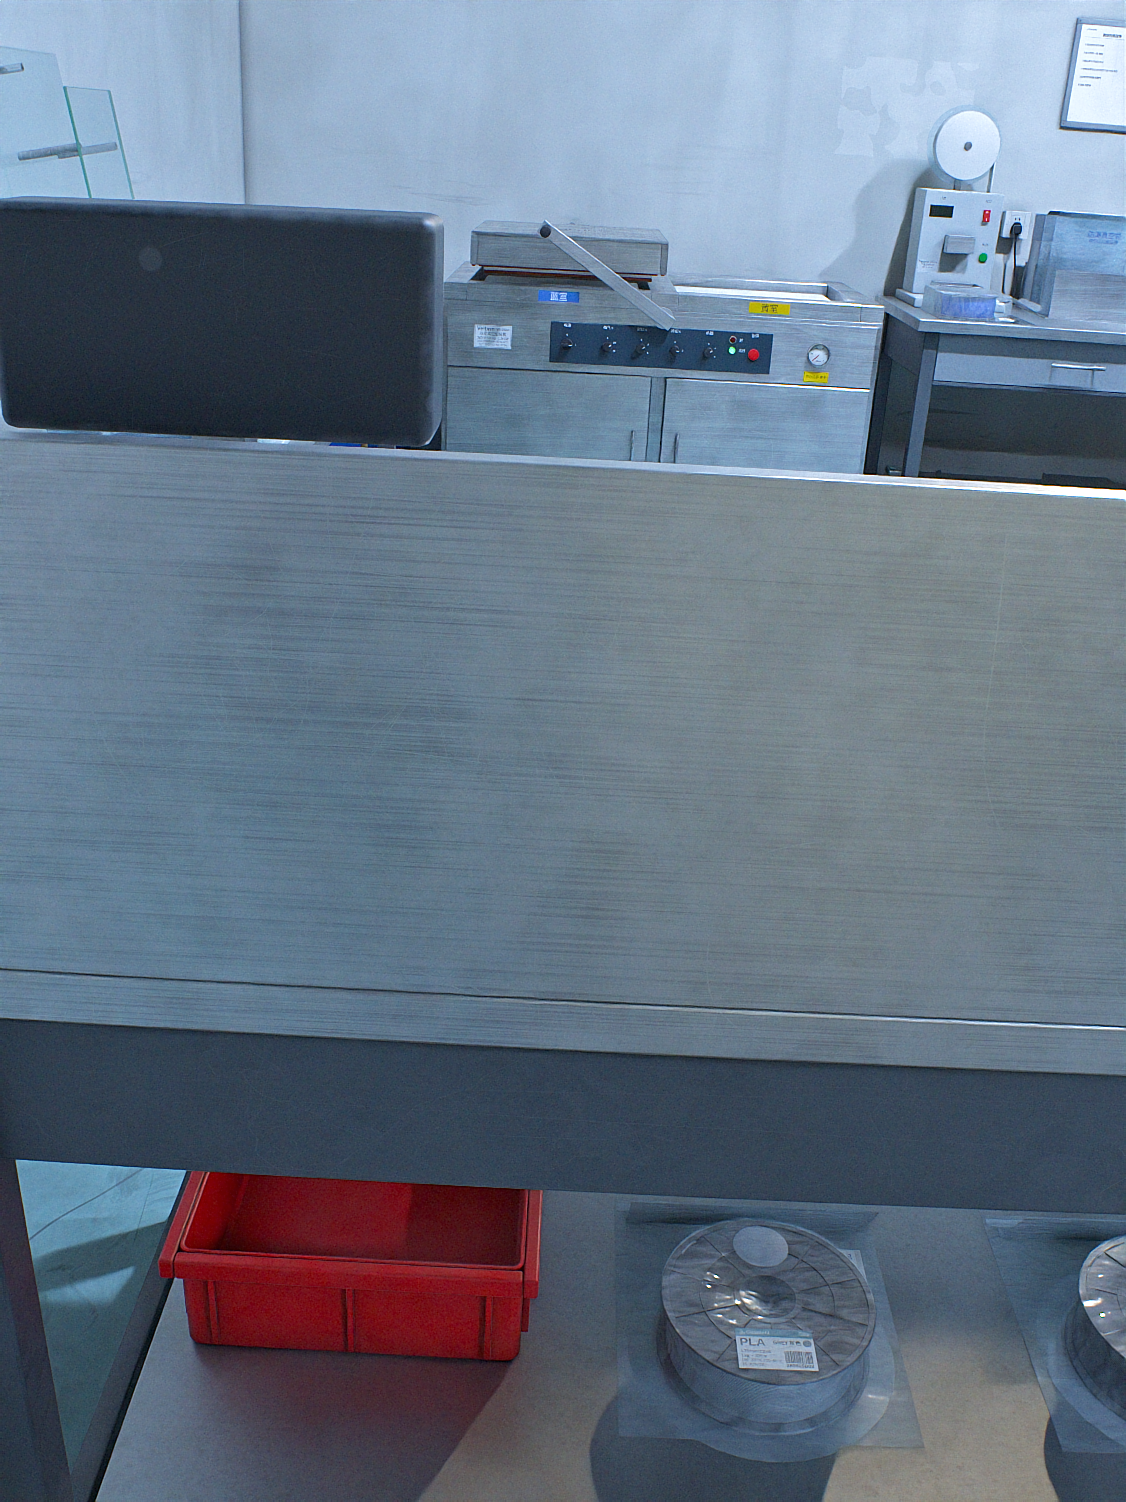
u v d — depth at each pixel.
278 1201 1.431
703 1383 1.220
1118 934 0.739
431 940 0.747
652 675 0.681
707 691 0.684
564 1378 1.250
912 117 4.507
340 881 0.733
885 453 4.981
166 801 0.714
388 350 0.723
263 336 0.721
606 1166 0.877
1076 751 0.694
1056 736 0.691
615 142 4.557
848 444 4.130
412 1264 1.212
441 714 0.691
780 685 0.682
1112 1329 1.241
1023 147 4.538
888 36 4.406
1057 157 4.549
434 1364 1.257
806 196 4.618
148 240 0.701
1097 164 4.555
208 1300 1.236
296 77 4.486
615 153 4.572
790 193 4.615
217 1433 1.175
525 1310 1.270
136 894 0.738
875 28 4.396
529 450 4.154
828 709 0.687
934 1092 0.848
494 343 4.040
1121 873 0.723
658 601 0.664
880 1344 1.303
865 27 4.396
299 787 0.710
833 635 0.670
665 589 0.662
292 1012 0.769
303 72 4.480
